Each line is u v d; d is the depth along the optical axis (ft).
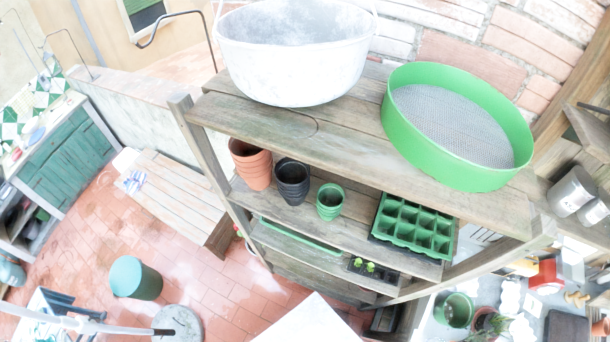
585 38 0.831
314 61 1.013
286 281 5.355
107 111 6.193
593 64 0.784
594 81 0.842
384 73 1.715
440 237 1.675
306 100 1.220
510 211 0.967
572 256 1.998
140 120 5.280
